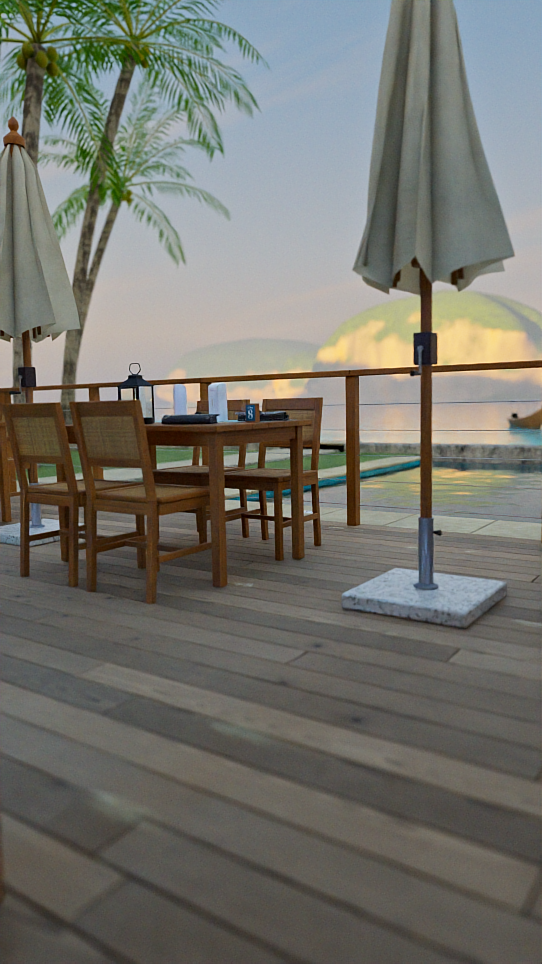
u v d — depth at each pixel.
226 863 1.295
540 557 3.701
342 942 1.099
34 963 1.072
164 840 1.367
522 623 2.629
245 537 4.431
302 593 3.111
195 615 2.822
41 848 1.351
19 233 4.286
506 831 1.371
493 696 1.992
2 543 4.428
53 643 2.526
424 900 1.187
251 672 2.211
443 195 2.601
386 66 2.646
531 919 1.146
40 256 4.408
